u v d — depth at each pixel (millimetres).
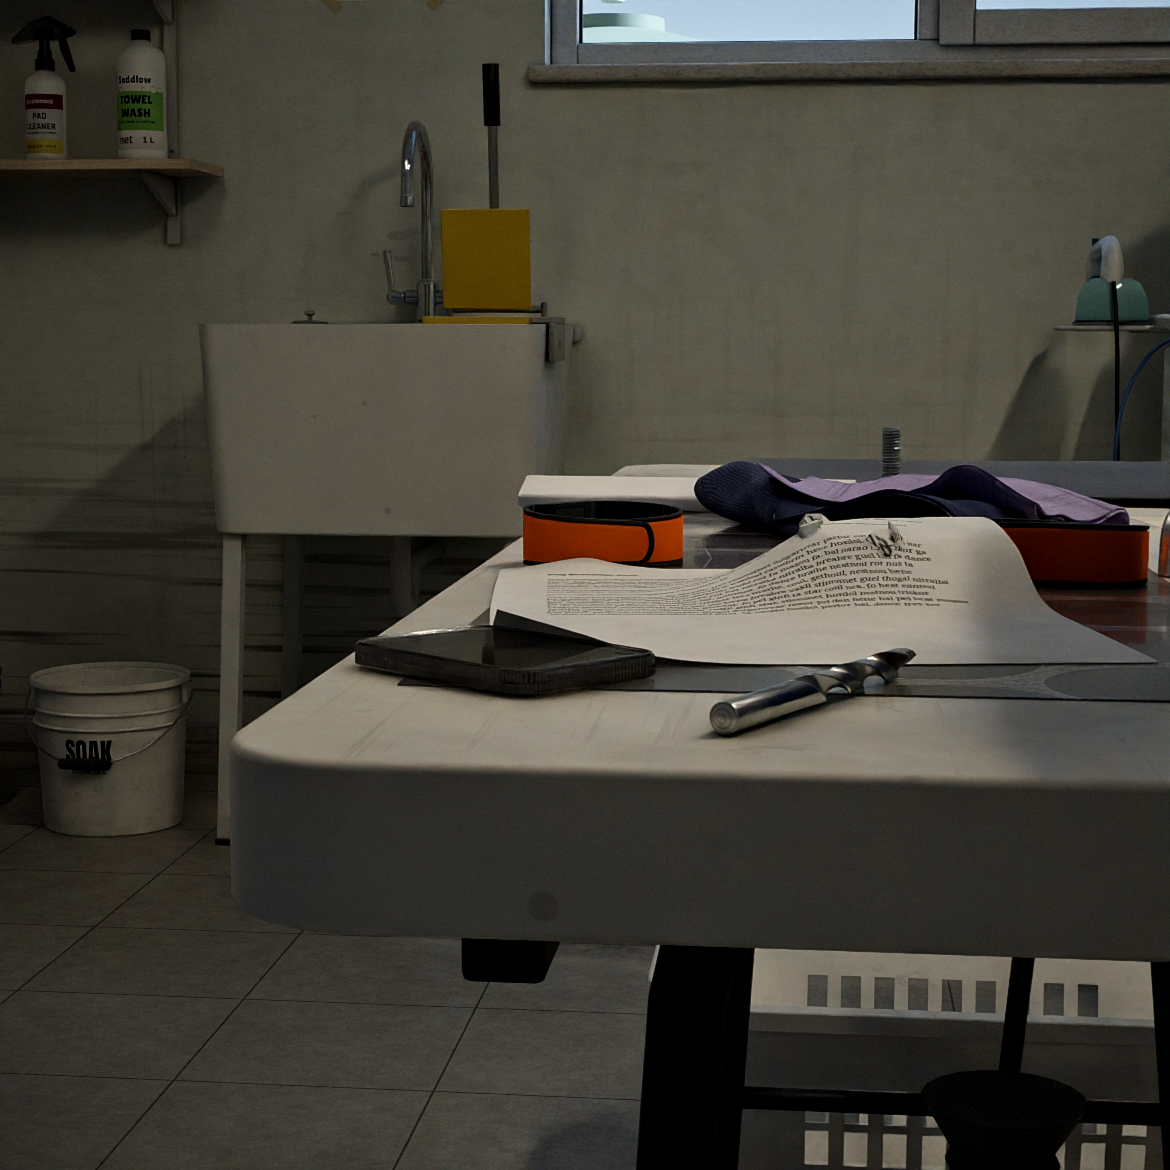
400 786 530
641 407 3944
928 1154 2168
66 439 4071
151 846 3528
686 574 933
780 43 3914
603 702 617
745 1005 1629
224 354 3408
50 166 3787
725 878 524
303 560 3909
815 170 3860
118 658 4110
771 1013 1826
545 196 3919
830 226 3869
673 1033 663
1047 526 895
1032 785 514
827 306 3886
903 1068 1843
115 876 3333
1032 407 3867
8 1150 2218
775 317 3898
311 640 4064
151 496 4066
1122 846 512
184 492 4058
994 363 3865
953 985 2790
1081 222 3820
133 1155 2206
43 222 4027
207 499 4054
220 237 3994
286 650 3909
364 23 3919
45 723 3597
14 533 4104
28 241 4035
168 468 4056
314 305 3989
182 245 4003
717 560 996
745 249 3890
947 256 3852
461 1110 2336
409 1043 2556
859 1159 2175
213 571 4069
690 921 526
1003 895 517
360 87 3933
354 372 3390
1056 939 517
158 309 4022
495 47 3898
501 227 3474
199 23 3952
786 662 684
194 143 3979
